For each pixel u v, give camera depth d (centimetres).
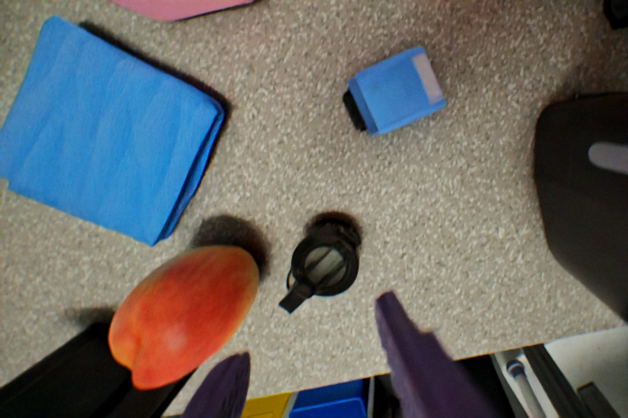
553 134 15.3
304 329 19.2
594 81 17.1
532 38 16.8
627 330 49.8
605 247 12.4
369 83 13.1
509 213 18.1
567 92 17.2
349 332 19.2
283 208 18.2
